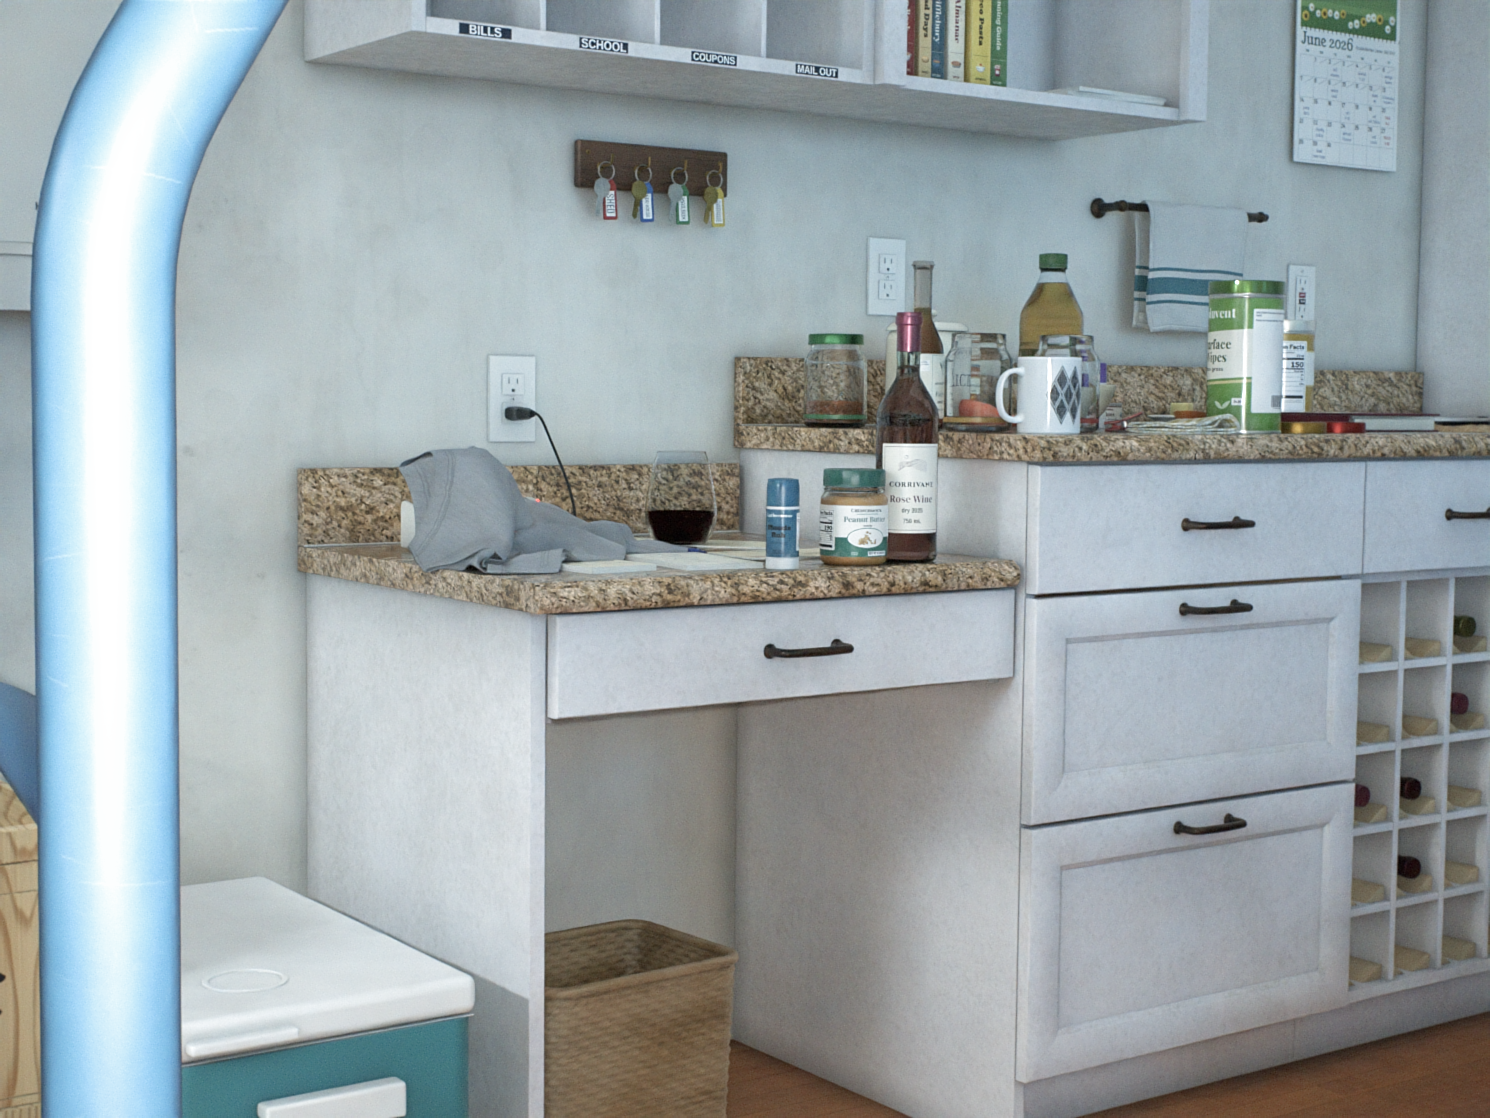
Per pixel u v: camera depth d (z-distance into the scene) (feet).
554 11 9.343
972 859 8.988
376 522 9.114
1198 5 10.386
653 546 8.767
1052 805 8.751
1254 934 9.557
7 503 8.283
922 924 9.270
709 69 8.956
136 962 1.258
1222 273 11.775
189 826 8.796
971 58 9.781
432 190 9.244
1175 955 9.267
